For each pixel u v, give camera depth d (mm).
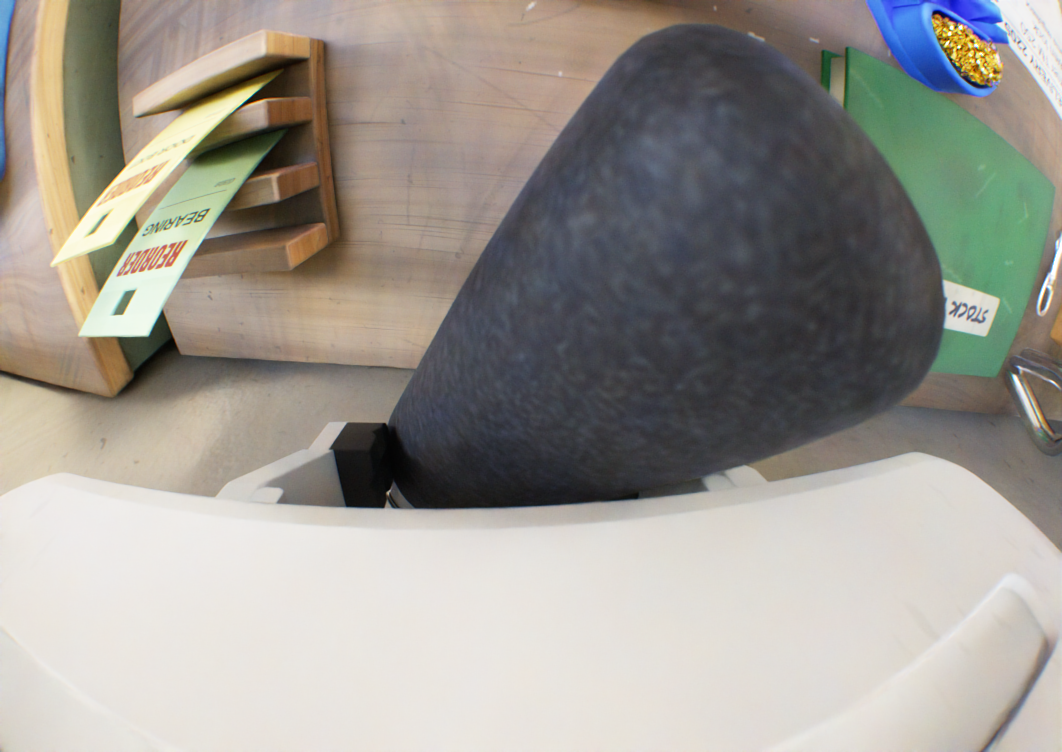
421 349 213
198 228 105
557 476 53
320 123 137
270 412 207
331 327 209
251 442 186
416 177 159
